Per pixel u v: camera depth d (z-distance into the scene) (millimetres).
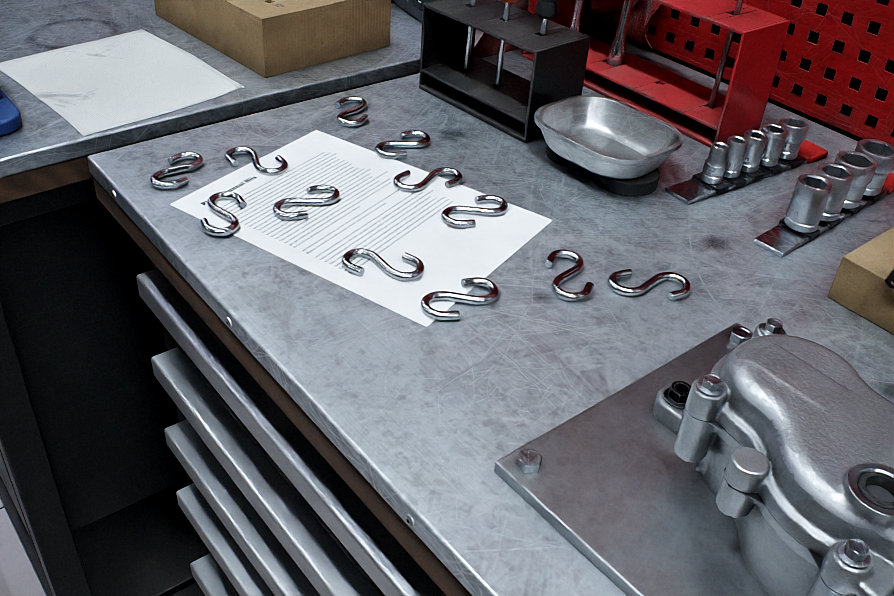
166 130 777
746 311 585
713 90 802
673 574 400
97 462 1025
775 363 416
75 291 892
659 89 837
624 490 440
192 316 682
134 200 655
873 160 686
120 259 907
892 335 573
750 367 414
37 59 864
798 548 363
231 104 806
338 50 900
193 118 788
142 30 943
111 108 780
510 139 775
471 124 796
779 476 374
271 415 599
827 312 590
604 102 764
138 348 980
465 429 480
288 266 596
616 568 401
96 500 1054
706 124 781
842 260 585
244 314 551
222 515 759
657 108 842
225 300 561
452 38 849
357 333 542
